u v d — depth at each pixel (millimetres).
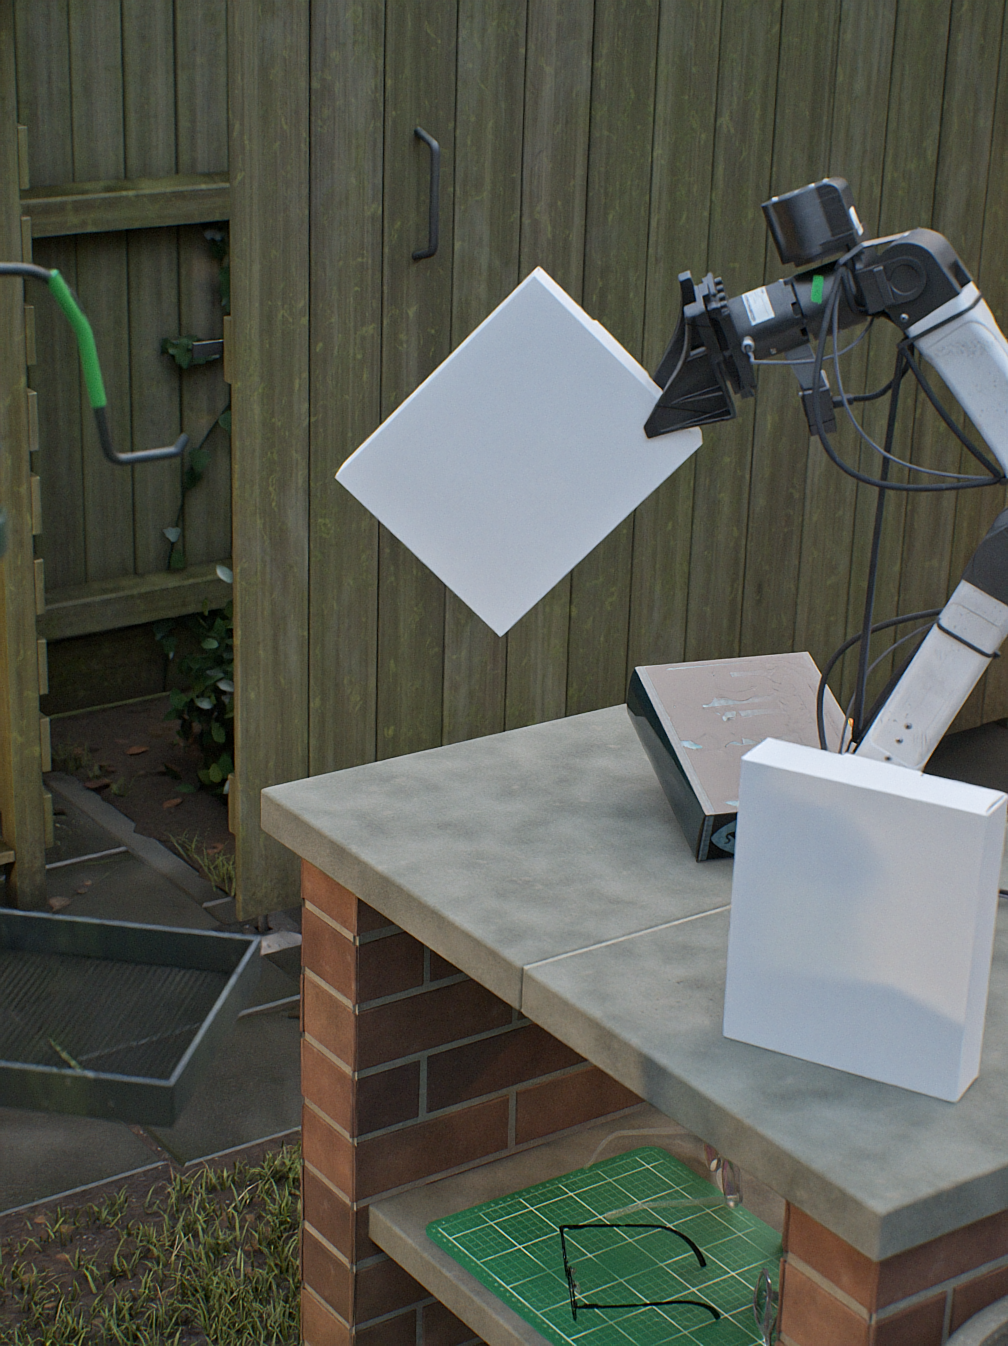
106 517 4715
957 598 2118
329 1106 2561
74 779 4508
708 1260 2493
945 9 4116
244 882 3841
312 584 3742
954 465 4461
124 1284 3073
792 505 4262
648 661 4183
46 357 4543
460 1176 2627
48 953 1711
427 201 3650
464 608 3924
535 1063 2645
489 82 3650
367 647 3838
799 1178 1884
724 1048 2030
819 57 3992
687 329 2060
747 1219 2563
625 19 3753
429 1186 2607
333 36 3478
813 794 1939
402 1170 2582
